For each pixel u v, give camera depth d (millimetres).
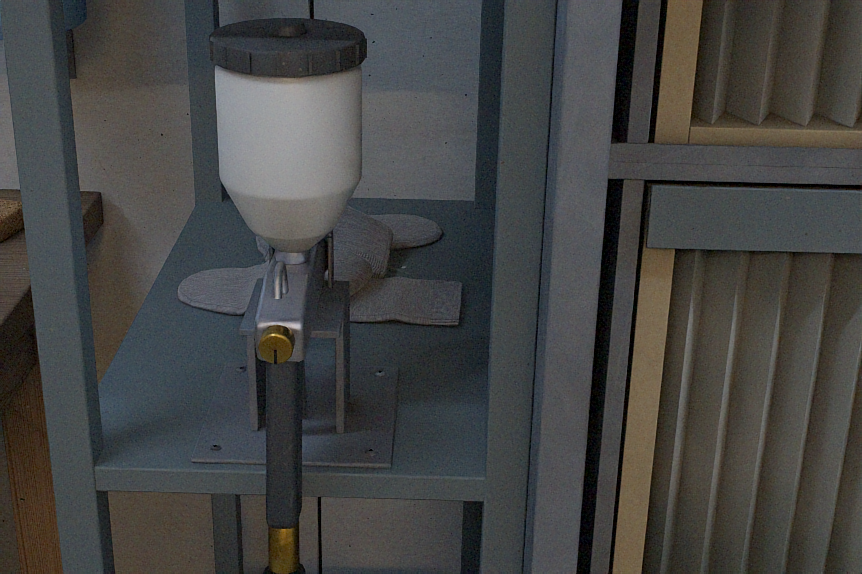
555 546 840
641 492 941
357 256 1153
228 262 1235
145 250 1542
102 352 1597
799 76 834
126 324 1581
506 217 813
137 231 1532
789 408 936
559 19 744
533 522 838
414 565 1716
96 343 1593
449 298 1153
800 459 949
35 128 796
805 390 916
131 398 986
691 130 832
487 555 915
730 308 891
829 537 989
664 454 946
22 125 795
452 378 1027
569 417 801
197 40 1318
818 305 889
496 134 1351
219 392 989
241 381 1006
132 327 1100
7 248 1335
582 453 811
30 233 824
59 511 907
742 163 831
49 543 1568
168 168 1500
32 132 797
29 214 818
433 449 926
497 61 1321
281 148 801
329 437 930
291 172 808
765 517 982
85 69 1455
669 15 802
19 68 781
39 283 837
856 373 919
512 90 780
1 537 1710
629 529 954
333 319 887
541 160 798
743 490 956
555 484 821
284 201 816
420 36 1433
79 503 904
